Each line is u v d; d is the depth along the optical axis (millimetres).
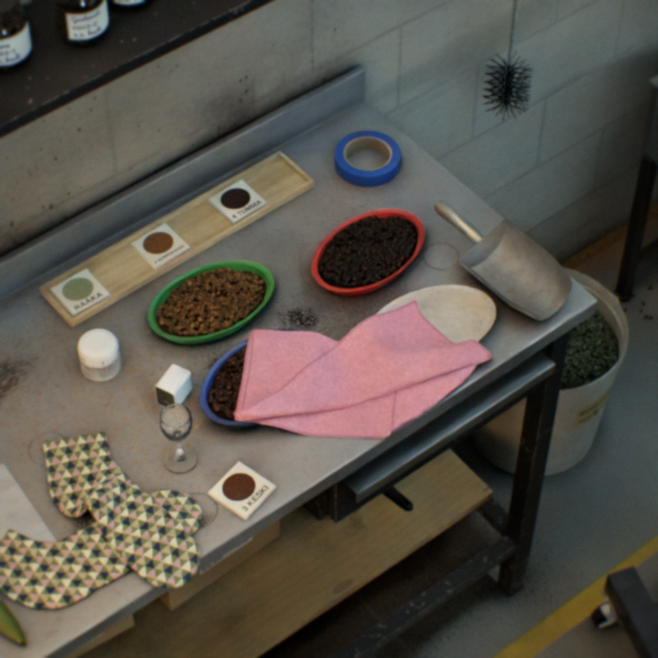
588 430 3489
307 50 2851
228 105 2810
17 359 2624
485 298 2665
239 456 2508
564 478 3568
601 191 3853
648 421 3663
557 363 2814
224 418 2523
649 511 3514
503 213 3628
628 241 3742
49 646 2303
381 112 3104
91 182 2712
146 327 2665
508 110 3379
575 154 3667
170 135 2764
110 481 2444
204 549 2405
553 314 2682
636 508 3519
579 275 3492
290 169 2881
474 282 2725
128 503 2435
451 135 3303
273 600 3130
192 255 2755
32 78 2269
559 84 3441
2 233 2652
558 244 3881
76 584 2355
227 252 2766
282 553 3195
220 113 2810
